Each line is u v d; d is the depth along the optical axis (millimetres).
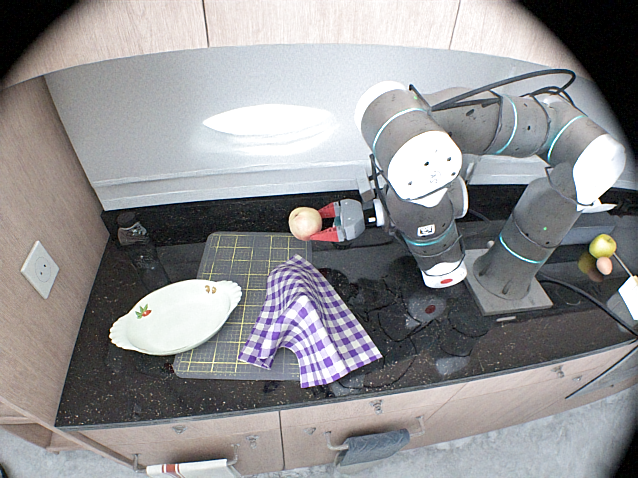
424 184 429
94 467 1305
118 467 1313
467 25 454
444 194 500
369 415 815
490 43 478
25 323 532
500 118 448
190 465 811
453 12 438
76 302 713
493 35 467
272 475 1317
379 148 446
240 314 741
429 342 706
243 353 678
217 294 740
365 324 733
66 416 585
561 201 558
